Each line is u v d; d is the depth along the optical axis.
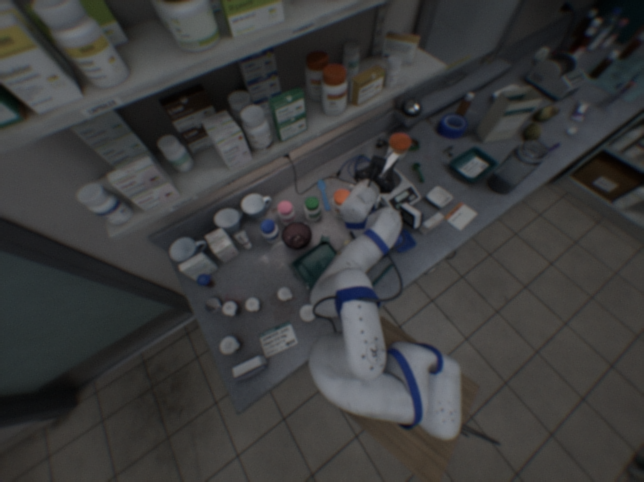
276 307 0.817
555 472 1.286
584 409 1.399
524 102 0.943
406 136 1.036
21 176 0.525
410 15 0.785
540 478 1.277
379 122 1.079
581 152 1.068
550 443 1.338
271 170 0.947
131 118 0.561
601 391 1.434
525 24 1.204
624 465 1.289
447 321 1.630
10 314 0.868
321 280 0.517
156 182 0.513
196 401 1.476
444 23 2.038
